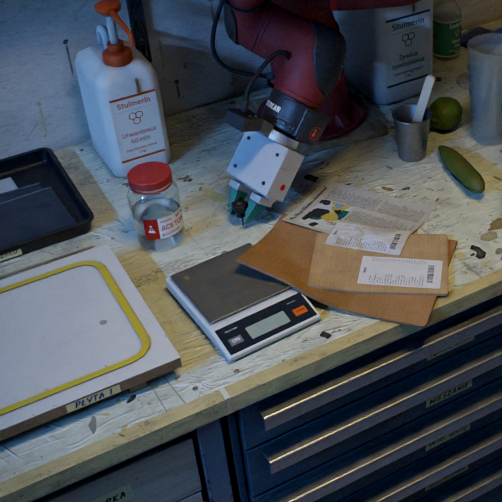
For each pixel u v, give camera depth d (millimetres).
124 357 1252
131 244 1525
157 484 1300
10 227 1565
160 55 1812
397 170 1681
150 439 1202
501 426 1646
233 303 1351
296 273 1416
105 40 1629
